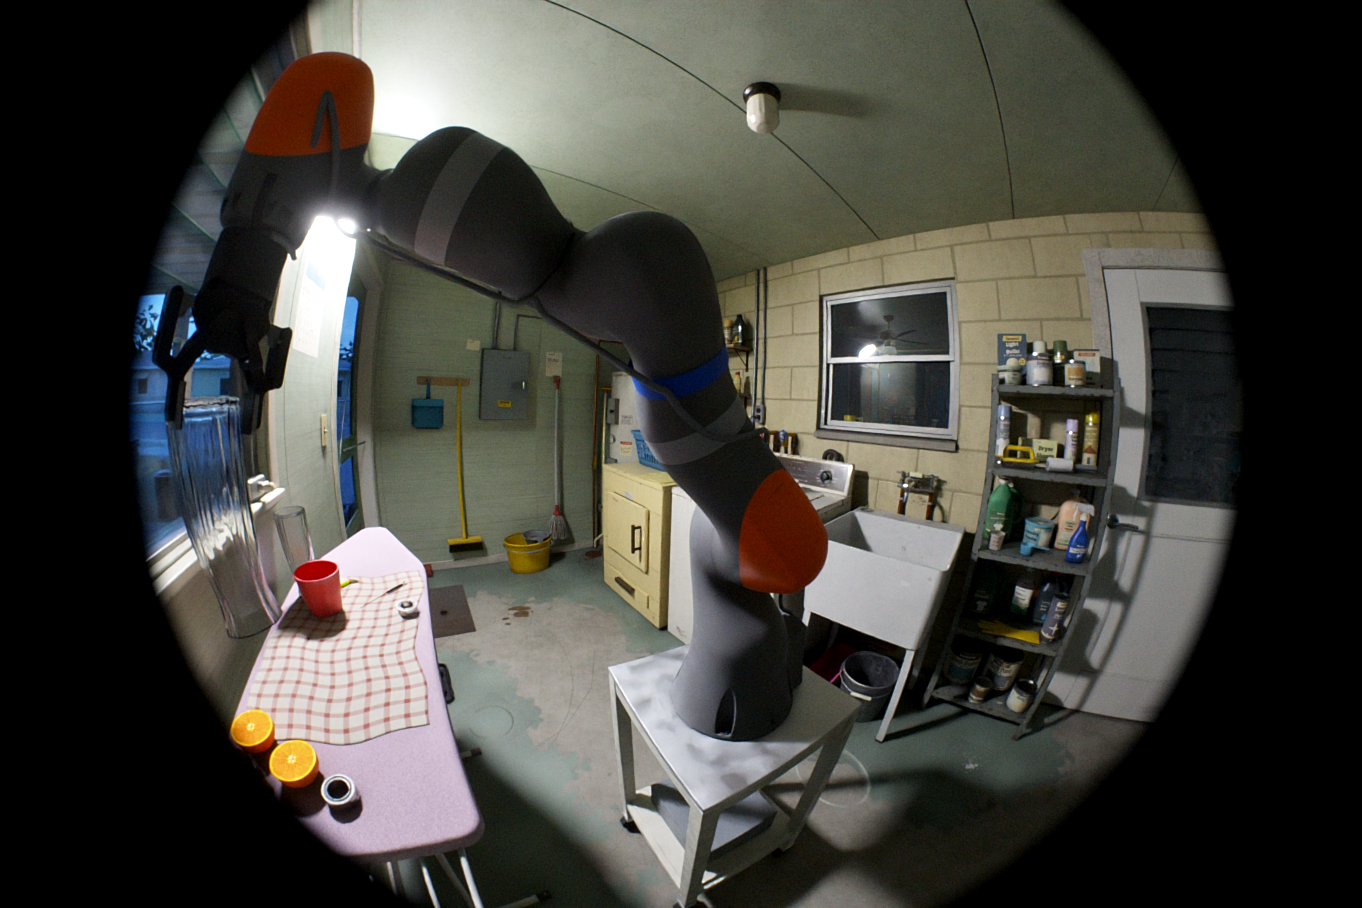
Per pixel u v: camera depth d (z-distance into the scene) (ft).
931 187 3.429
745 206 4.832
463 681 3.791
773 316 7.169
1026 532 3.187
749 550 1.392
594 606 6.691
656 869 1.562
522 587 7.018
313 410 2.546
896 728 3.192
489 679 4.002
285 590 1.453
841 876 1.288
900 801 2.020
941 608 4.297
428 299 6.634
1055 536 2.917
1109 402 2.533
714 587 1.727
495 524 8.015
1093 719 1.692
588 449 9.721
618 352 10.172
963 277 4.196
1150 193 1.353
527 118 2.788
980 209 3.511
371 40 1.126
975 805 1.555
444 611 5.389
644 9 1.587
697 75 2.347
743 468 1.366
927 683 3.932
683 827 1.598
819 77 2.181
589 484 9.785
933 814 1.684
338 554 2.123
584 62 2.123
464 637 4.838
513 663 4.511
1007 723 2.530
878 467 5.421
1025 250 3.353
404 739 0.821
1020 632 2.782
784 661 1.662
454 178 0.686
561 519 8.917
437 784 0.678
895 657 4.753
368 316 5.458
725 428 1.320
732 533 1.400
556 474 8.892
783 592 1.485
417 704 1.047
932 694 3.366
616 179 4.193
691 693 1.615
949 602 4.210
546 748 2.993
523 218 0.878
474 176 0.714
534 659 4.726
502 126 2.838
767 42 1.877
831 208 4.550
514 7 1.370
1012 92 1.495
